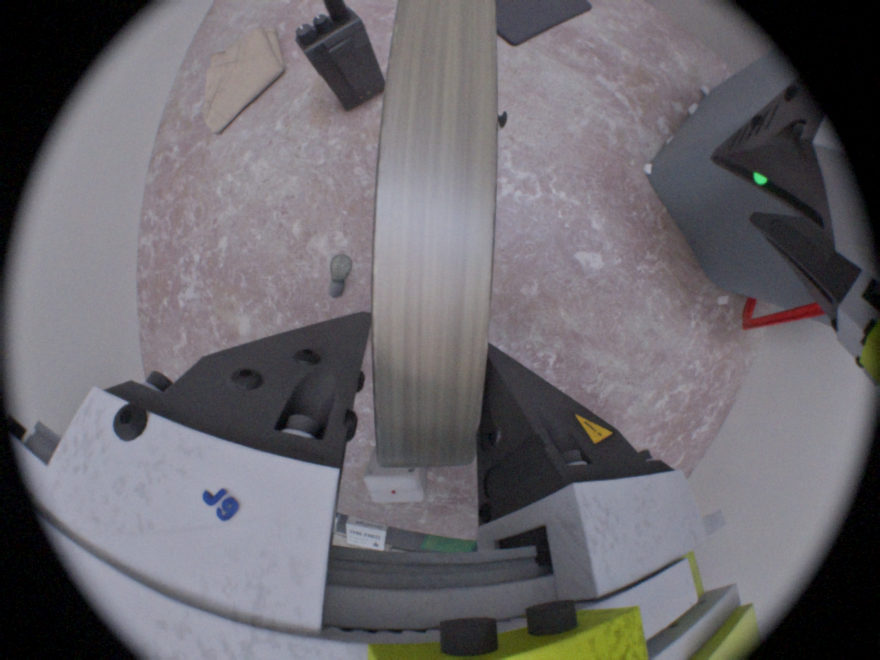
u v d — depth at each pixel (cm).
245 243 29.2
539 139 25.8
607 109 24.0
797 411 21.9
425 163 6.3
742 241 18.5
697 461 40.1
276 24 19.6
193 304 31.4
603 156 25.9
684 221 25.7
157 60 15.3
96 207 18.2
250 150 25.7
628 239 28.8
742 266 20.8
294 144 25.8
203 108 22.0
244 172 26.5
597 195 27.4
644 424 36.6
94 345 23.0
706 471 37.4
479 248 7.0
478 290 7.3
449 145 6.3
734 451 32.7
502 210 28.4
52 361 15.1
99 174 16.6
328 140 25.9
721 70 18.8
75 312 18.7
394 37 5.2
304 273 30.4
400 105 5.8
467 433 8.2
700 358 33.3
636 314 31.5
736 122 11.0
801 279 6.1
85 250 18.5
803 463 18.0
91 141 13.0
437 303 7.2
